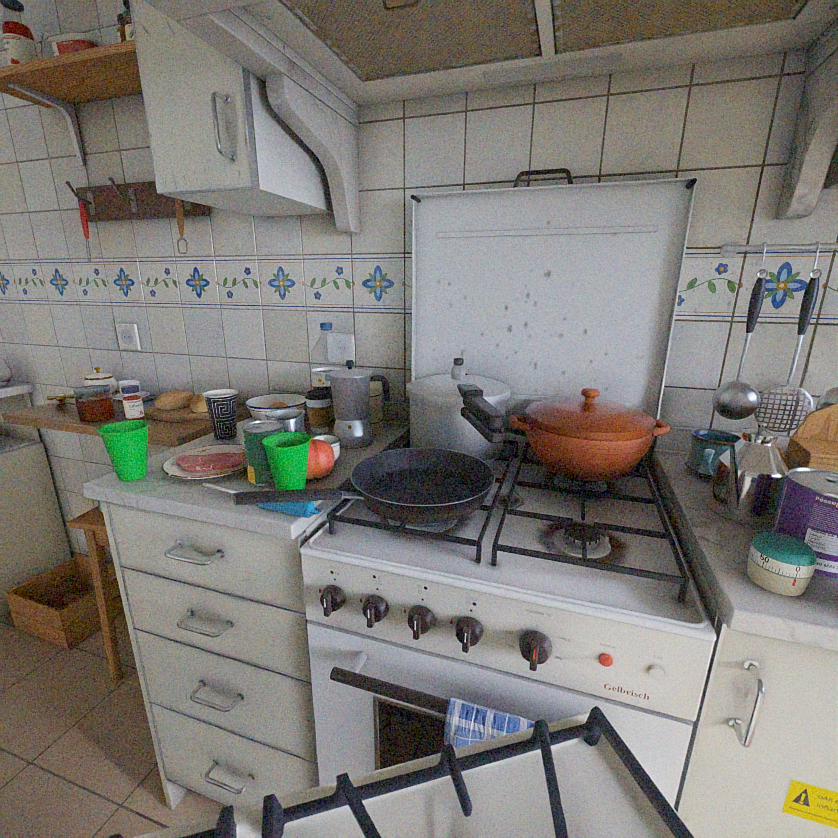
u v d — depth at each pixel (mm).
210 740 988
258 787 978
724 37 775
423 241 1093
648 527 799
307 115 898
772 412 913
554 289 1027
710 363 995
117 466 857
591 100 934
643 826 325
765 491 709
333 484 864
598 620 598
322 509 807
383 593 702
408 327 1194
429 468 925
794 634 519
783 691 561
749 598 553
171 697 991
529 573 668
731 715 591
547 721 669
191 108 862
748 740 550
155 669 981
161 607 915
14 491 1713
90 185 1396
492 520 819
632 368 1017
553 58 850
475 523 808
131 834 1076
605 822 327
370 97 1031
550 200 984
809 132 785
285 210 1129
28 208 1501
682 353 1007
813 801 586
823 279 894
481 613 654
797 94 833
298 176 997
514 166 1012
